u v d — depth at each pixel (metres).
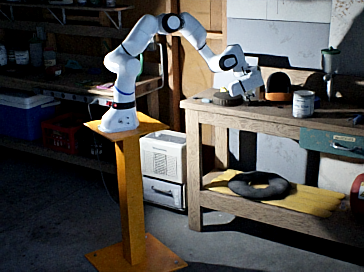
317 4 3.166
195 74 3.892
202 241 3.386
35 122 4.325
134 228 3.068
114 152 3.820
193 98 3.266
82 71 4.143
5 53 4.366
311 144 2.859
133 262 3.131
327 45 3.209
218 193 3.347
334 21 3.097
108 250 3.294
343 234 2.942
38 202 3.960
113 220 3.673
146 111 4.242
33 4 4.119
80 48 4.414
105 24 4.119
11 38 4.822
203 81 3.874
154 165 3.672
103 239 3.442
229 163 3.846
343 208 3.105
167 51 3.962
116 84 2.782
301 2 3.214
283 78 3.152
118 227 3.581
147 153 3.675
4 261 3.235
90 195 4.046
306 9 3.210
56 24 4.324
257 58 3.329
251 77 3.054
